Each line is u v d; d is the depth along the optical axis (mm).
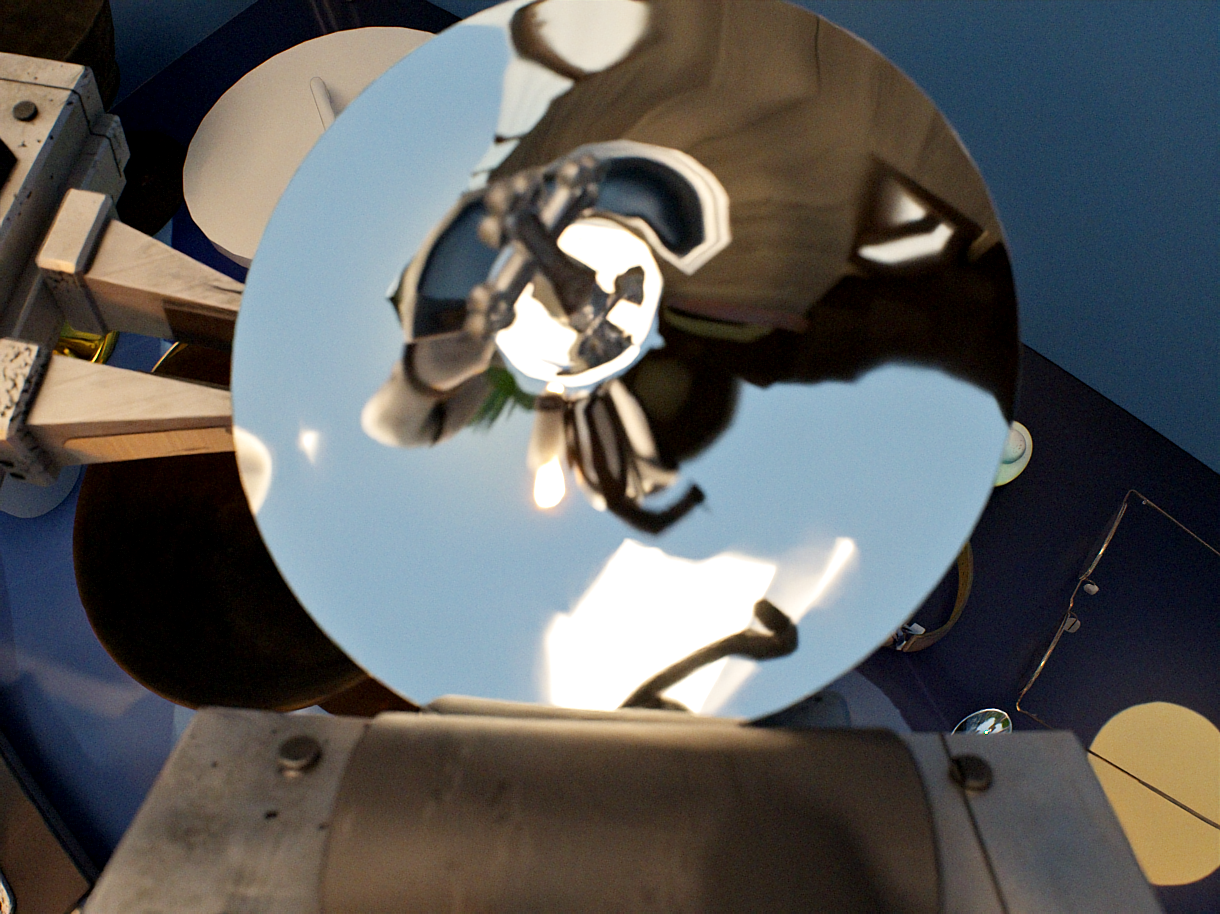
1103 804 111
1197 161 335
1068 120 368
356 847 90
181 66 664
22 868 363
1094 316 443
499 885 88
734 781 96
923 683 421
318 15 676
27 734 437
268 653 350
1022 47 357
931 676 422
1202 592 428
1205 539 440
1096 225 399
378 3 676
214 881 100
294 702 283
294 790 114
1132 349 440
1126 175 367
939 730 411
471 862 89
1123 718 405
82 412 183
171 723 437
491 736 103
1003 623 431
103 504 328
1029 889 100
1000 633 429
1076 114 362
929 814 92
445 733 104
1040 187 408
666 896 88
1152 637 421
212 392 195
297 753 117
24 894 358
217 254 571
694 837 91
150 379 191
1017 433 395
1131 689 411
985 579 441
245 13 687
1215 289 374
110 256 198
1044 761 118
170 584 344
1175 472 458
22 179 187
